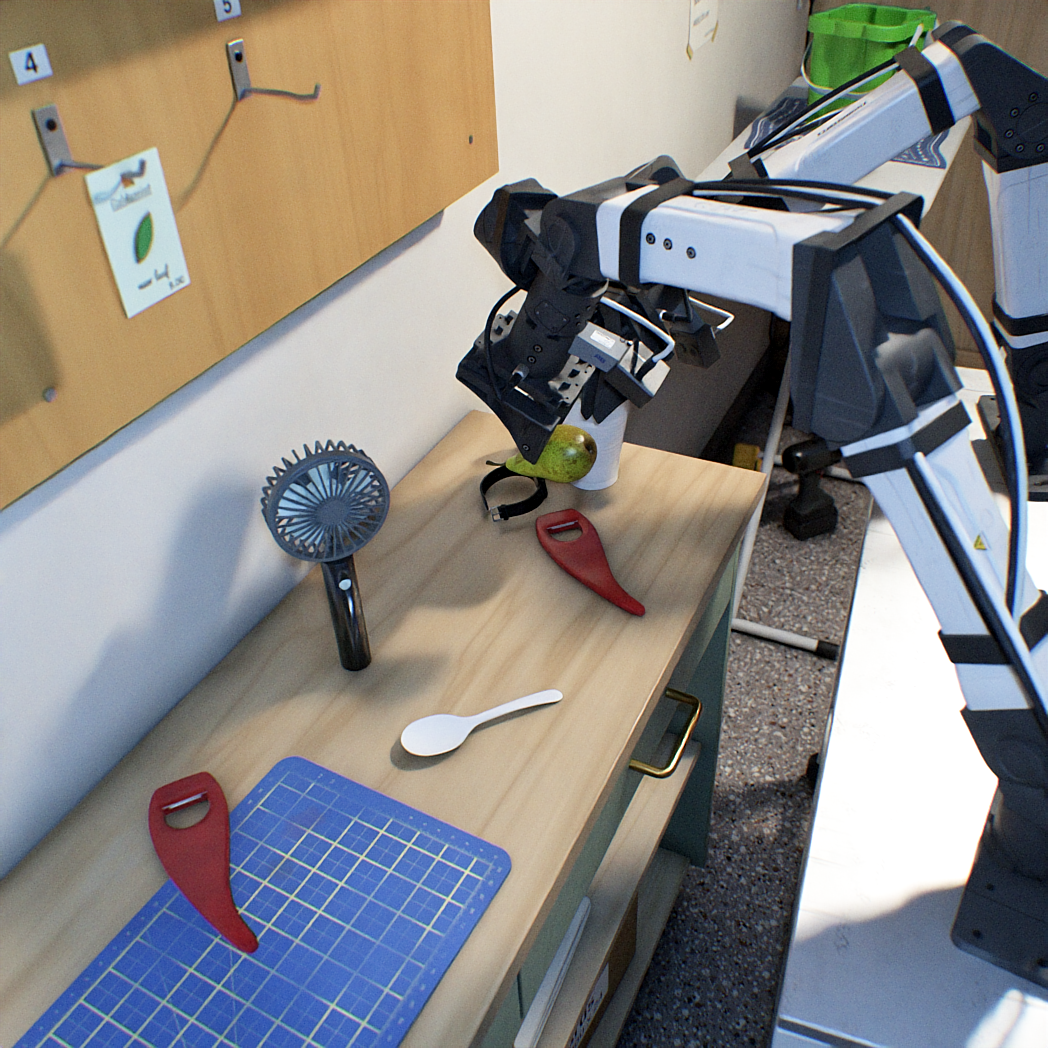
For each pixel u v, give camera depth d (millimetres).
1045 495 1063
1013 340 1036
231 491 909
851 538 2339
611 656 932
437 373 1197
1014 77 873
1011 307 1022
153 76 654
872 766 800
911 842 744
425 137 955
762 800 1769
